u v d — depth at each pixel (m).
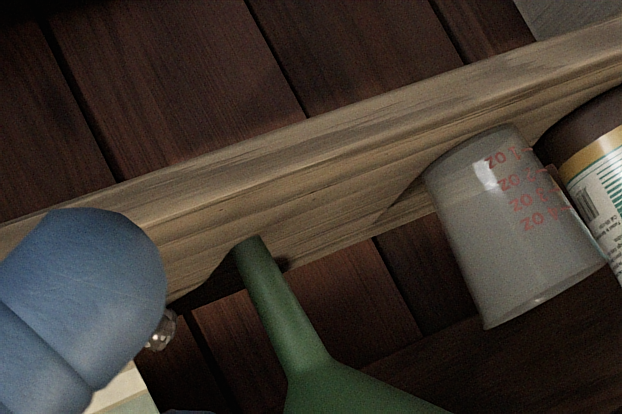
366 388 0.619
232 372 0.841
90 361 0.121
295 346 0.633
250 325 0.858
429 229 0.944
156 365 0.825
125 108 0.882
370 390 0.618
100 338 0.121
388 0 1.010
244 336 0.854
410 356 0.841
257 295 0.642
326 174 0.609
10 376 0.118
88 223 0.123
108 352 0.122
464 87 0.630
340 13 0.987
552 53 0.661
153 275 0.124
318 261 0.896
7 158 0.838
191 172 0.555
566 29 0.892
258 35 0.947
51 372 0.119
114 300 0.121
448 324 0.921
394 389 0.627
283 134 0.580
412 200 0.760
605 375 0.896
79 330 0.120
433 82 0.624
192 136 0.894
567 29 0.891
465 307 0.931
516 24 1.052
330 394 0.617
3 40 0.868
